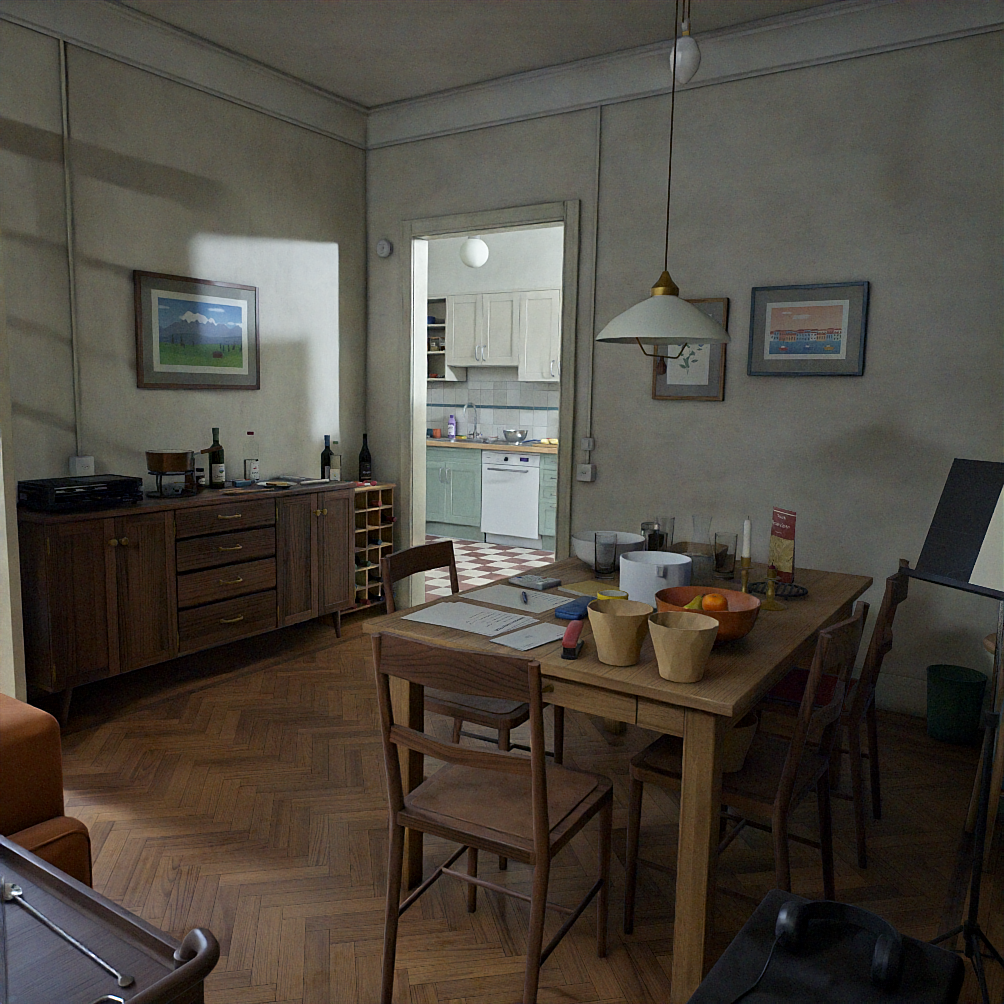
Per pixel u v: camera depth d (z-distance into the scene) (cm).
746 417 397.7
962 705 333.9
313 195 478.4
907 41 344.4
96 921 100.5
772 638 216.5
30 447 359.0
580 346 442.4
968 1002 193.2
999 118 331.5
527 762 164.9
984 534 181.9
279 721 348.4
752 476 398.8
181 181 408.0
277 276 461.9
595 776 203.2
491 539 767.4
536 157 446.2
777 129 377.8
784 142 376.6
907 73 347.5
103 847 251.1
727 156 391.1
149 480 407.5
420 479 520.0
